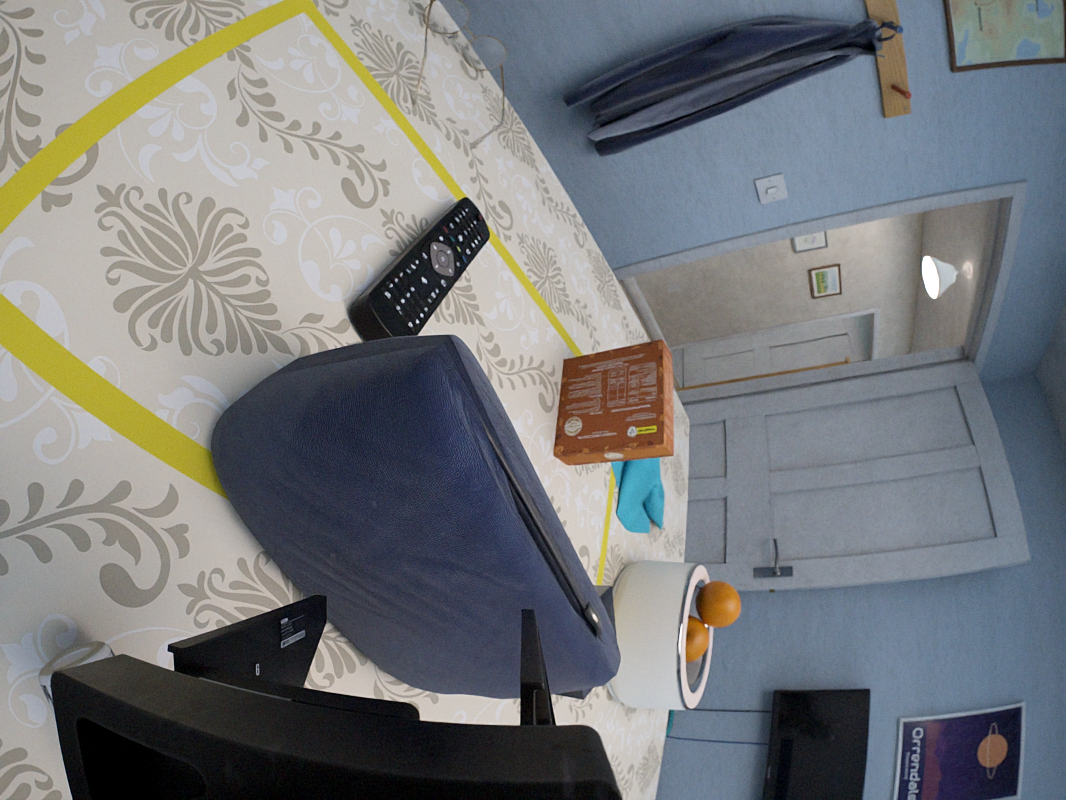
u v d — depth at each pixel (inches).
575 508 21.35
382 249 13.28
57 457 5.48
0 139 4.25
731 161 43.79
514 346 18.90
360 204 12.66
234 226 9.12
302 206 10.86
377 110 13.58
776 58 30.03
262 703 2.37
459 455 6.45
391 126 14.12
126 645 5.81
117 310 6.73
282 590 8.99
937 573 44.98
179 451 7.60
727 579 61.96
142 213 7.17
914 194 39.30
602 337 27.42
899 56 27.89
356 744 2.08
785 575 57.37
